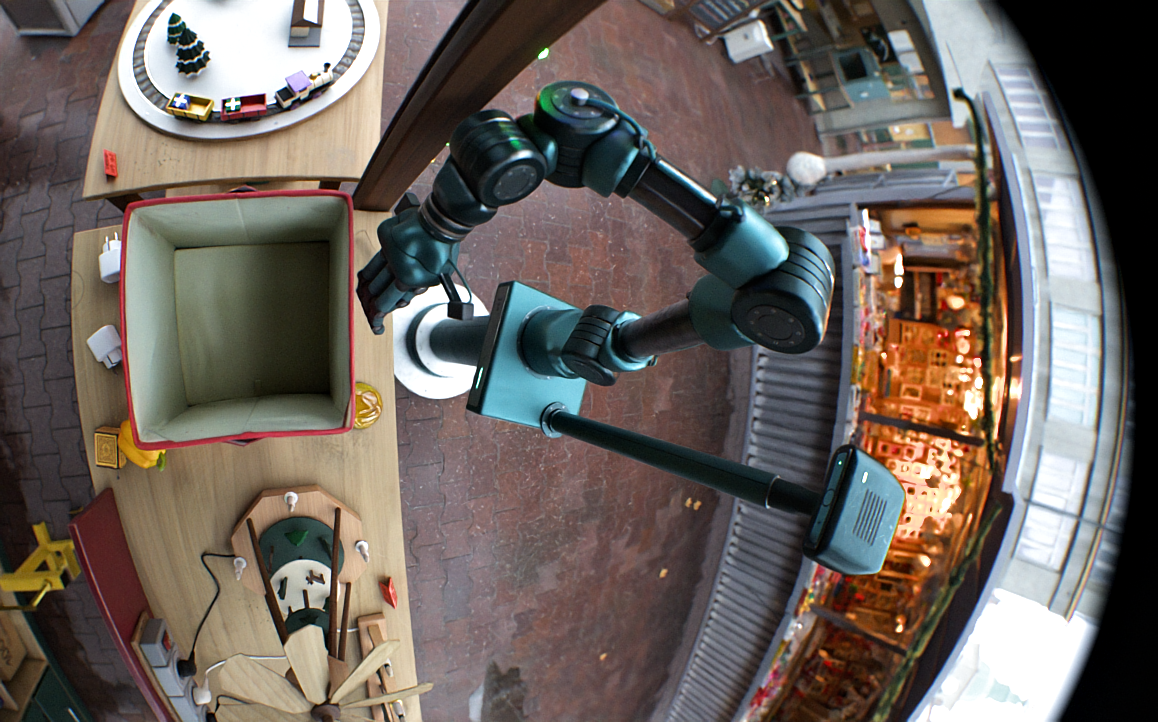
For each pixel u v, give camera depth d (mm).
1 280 859
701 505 2733
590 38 1710
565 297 1902
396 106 1417
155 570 615
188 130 569
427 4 1337
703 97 2166
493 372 900
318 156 707
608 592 2440
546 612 2230
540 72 1636
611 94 1828
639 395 2219
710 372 2502
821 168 1279
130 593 543
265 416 503
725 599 3006
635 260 2056
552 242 1824
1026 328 395
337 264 509
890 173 2140
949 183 1506
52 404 1061
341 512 715
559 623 2301
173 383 515
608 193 336
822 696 3177
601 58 1763
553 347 826
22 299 929
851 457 327
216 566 668
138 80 487
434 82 312
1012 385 705
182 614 646
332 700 351
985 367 616
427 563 1841
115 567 512
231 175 645
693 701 3196
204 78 549
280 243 581
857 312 1710
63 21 560
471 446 1829
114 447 530
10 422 968
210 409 565
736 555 2933
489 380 900
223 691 698
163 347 471
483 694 2174
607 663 2649
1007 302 766
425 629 1906
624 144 291
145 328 397
